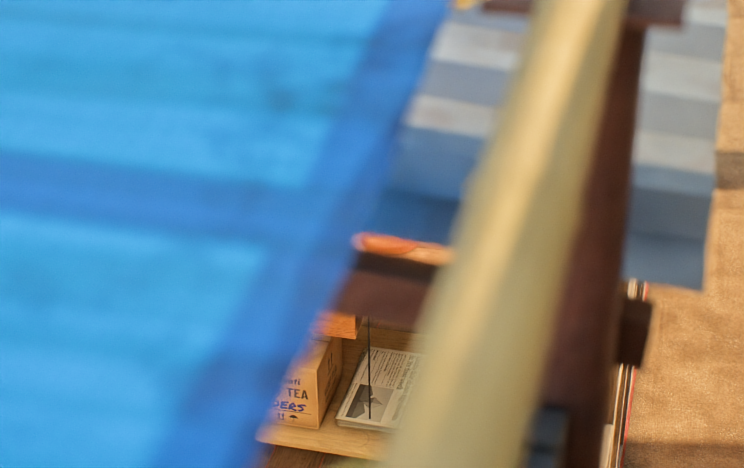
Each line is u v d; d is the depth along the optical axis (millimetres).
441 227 1216
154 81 861
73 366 640
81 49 895
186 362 642
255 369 637
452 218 1229
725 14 1554
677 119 1378
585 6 811
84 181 779
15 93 855
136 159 796
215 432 600
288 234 734
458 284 591
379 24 899
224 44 892
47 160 797
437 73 1423
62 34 911
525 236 618
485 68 1414
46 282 698
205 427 603
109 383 629
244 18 917
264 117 826
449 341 557
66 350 651
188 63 876
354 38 887
